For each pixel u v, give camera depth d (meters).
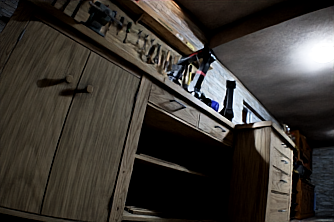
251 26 2.234
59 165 0.716
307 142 4.995
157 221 0.997
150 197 1.668
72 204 0.723
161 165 1.182
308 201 4.349
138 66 1.035
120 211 0.859
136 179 1.604
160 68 1.917
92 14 0.889
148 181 1.684
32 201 0.620
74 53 0.820
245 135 1.584
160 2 2.112
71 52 0.811
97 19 0.846
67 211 0.703
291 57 2.398
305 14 1.772
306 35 2.004
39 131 0.683
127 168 0.923
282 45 2.245
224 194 1.575
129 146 0.949
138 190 1.600
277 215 1.393
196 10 2.397
